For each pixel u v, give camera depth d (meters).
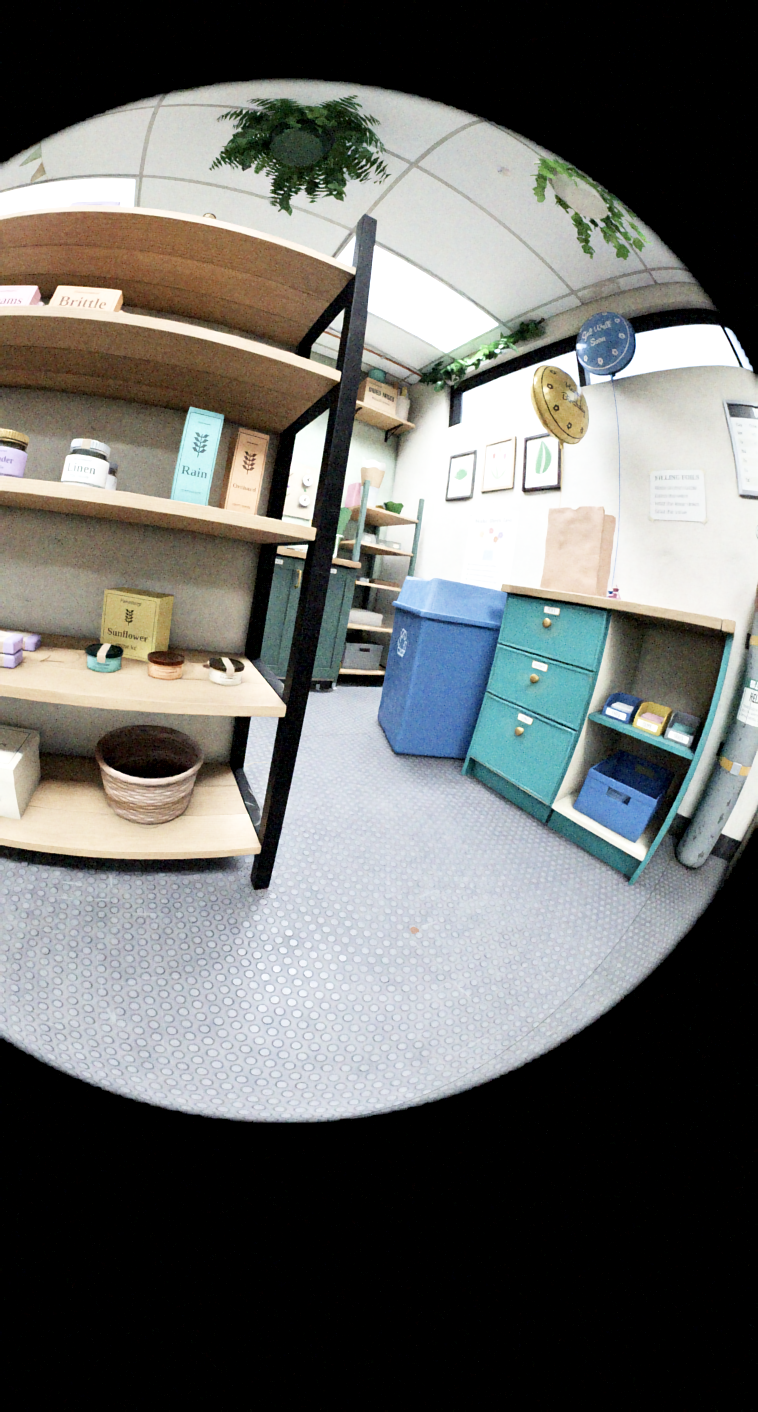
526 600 1.230
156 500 0.533
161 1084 0.151
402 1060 0.243
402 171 0.811
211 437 0.633
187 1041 0.280
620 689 1.048
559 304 1.334
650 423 1.028
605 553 1.060
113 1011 0.302
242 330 0.860
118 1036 0.247
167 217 0.434
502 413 1.959
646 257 0.515
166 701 0.583
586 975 0.305
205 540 0.926
